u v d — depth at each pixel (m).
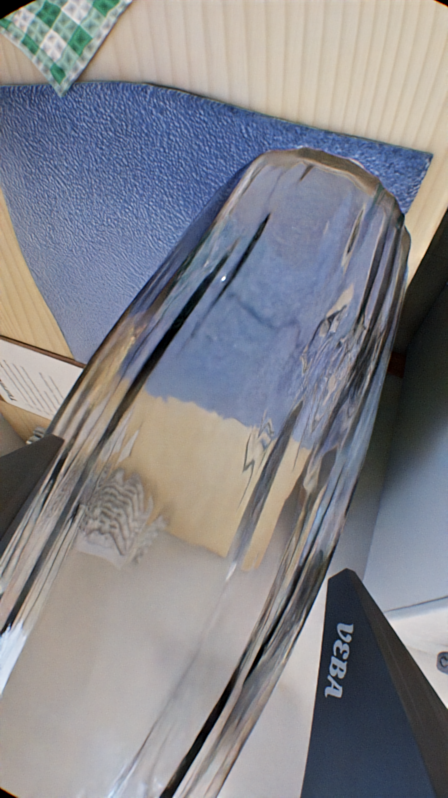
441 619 0.560
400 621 0.660
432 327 1.128
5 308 0.446
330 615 0.077
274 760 0.765
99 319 0.386
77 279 0.348
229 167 0.216
